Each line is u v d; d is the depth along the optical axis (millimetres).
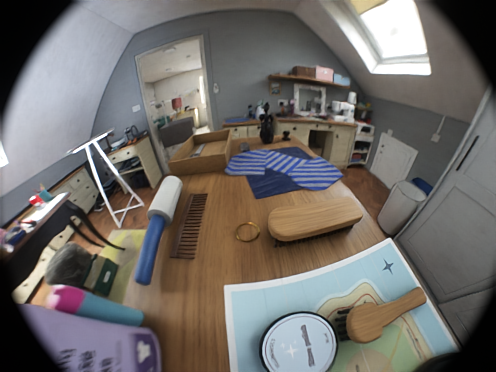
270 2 696
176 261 172
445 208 408
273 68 1406
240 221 231
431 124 700
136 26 620
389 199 986
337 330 88
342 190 274
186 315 113
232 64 1326
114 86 1074
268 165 360
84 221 605
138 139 1520
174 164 332
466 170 261
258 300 131
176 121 2740
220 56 1229
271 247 190
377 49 766
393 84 881
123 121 1450
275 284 146
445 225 401
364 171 1961
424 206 578
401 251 748
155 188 1886
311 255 173
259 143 496
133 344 51
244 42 1135
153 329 90
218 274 161
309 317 95
